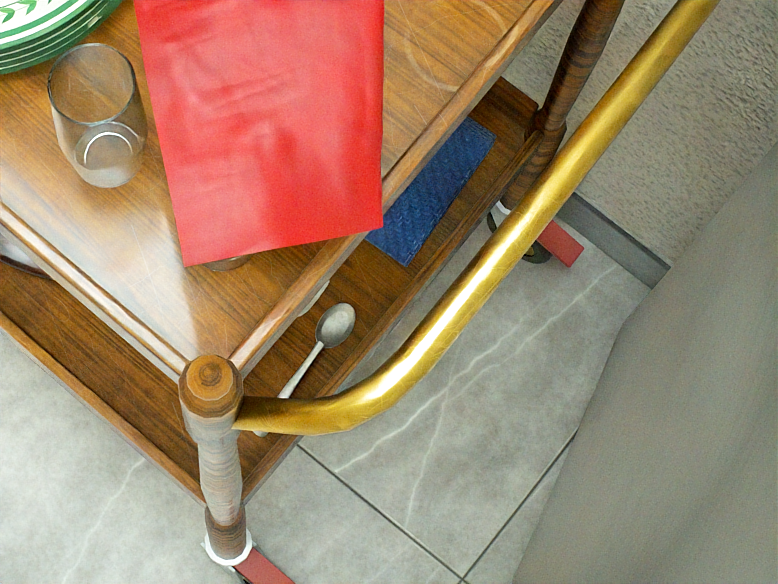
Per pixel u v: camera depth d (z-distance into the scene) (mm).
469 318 753
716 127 1255
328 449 1521
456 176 1331
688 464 880
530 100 1323
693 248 1277
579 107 1405
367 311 1304
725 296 1015
